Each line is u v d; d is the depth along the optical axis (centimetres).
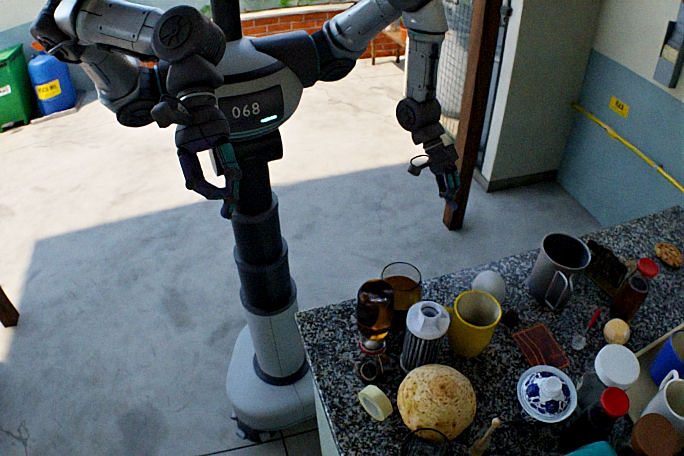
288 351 124.3
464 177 205.4
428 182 258.8
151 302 188.4
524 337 74.4
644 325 75.5
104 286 194.5
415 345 65.2
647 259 69.8
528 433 61.0
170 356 167.5
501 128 223.3
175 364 164.9
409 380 60.2
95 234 222.8
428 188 254.3
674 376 57.6
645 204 196.0
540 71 206.2
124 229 226.1
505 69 205.4
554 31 192.1
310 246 217.2
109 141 302.7
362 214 235.9
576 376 68.2
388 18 66.8
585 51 205.6
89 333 173.2
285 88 72.0
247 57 69.1
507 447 59.6
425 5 60.9
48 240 218.7
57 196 250.8
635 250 92.0
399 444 60.8
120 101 62.0
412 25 63.7
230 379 133.1
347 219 232.7
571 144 242.7
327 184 256.2
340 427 63.0
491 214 237.2
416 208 240.2
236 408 127.0
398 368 70.9
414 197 247.6
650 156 186.1
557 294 77.4
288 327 117.9
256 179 88.1
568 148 246.2
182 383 158.6
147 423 144.4
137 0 350.7
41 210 239.9
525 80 207.2
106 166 275.8
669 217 101.9
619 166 208.9
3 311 164.5
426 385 57.8
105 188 255.9
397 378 69.5
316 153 282.0
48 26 40.4
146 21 38.3
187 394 155.1
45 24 40.2
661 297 80.7
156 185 257.0
